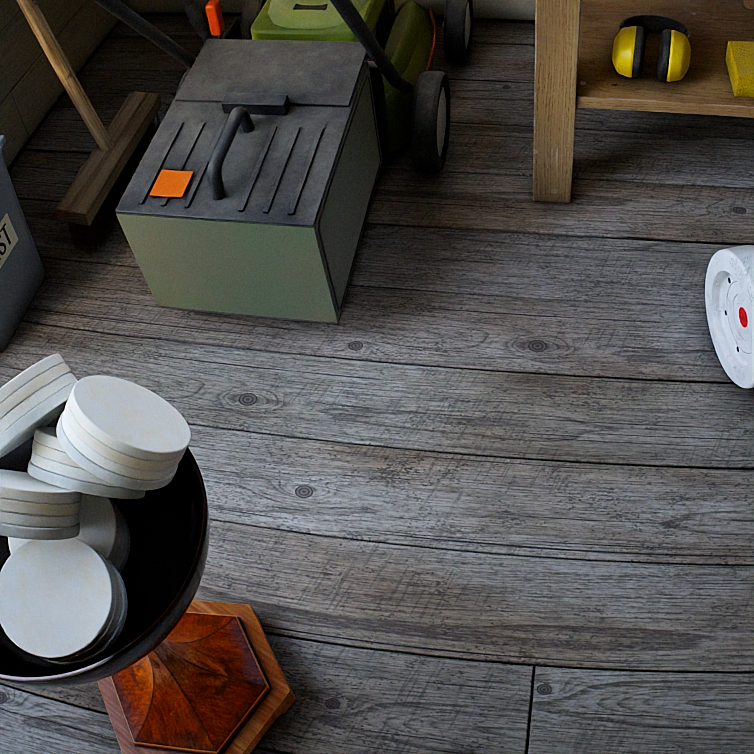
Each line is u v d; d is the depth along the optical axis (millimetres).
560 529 1091
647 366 1287
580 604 1011
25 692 888
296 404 1237
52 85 1769
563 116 1431
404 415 1225
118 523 678
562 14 1307
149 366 1282
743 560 1048
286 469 1155
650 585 1027
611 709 908
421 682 935
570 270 1435
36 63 1699
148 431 638
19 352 1292
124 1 2045
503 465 1164
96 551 622
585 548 1069
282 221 1139
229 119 1204
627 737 882
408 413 1228
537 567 1049
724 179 1600
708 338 1324
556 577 1039
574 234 1497
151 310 1366
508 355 1305
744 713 896
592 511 1110
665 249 1469
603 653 962
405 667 949
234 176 1200
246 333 1334
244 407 1231
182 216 1148
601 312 1366
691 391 1251
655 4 1635
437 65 1880
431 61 1782
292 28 1506
